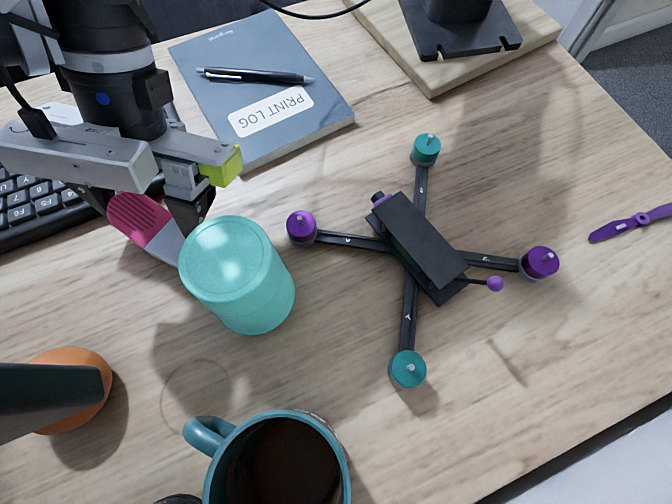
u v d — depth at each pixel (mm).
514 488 308
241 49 447
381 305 335
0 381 141
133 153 217
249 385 307
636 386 307
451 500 275
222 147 267
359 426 295
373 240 343
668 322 328
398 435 293
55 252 356
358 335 324
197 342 322
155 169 239
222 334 324
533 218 370
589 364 314
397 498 276
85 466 284
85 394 186
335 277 345
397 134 412
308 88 421
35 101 432
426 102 431
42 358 270
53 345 321
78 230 365
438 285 303
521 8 471
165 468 284
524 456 287
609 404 302
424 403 302
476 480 280
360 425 295
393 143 407
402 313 318
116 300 337
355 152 403
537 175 391
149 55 239
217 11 1169
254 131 397
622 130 415
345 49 466
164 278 345
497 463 285
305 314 331
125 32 218
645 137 411
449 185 386
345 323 328
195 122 419
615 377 310
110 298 337
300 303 335
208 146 266
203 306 334
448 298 320
